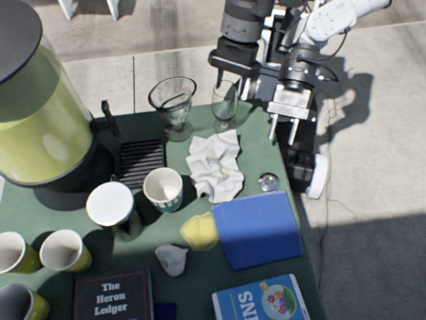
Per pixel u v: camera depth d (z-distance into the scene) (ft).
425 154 5.277
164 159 2.687
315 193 4.570
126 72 6.472
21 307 2.097
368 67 6.291
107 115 2.030
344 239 4.632
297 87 2.356
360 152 5.343
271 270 2.210
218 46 2.281
